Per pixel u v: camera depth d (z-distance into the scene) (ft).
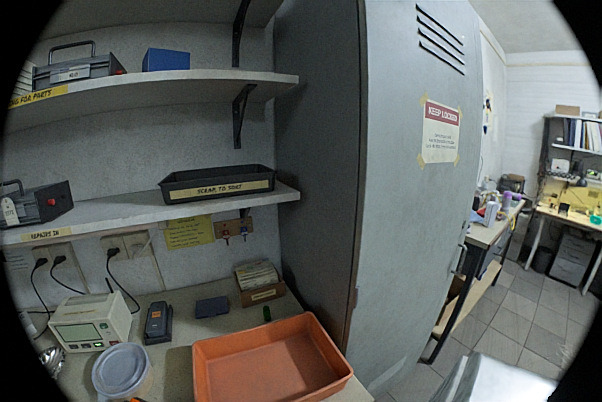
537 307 3.686
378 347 1.817
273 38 2.025
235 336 1.378
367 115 1.033
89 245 1.563
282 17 1.729
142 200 1.444
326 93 1.310
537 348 2.588
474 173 1.958
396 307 1.723
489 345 3.211
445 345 3.572
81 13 0.823
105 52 1.252
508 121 6.824
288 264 2.469
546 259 4.777
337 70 1.167
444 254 1.986
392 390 2.841
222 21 1.675
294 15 1.514
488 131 5.680
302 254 2.035
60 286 1.393
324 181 1.493
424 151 1.345
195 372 1.013
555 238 5.386
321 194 1.555
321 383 1.188
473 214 3.296
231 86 1.388
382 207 1.248
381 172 1.172
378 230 1.282
